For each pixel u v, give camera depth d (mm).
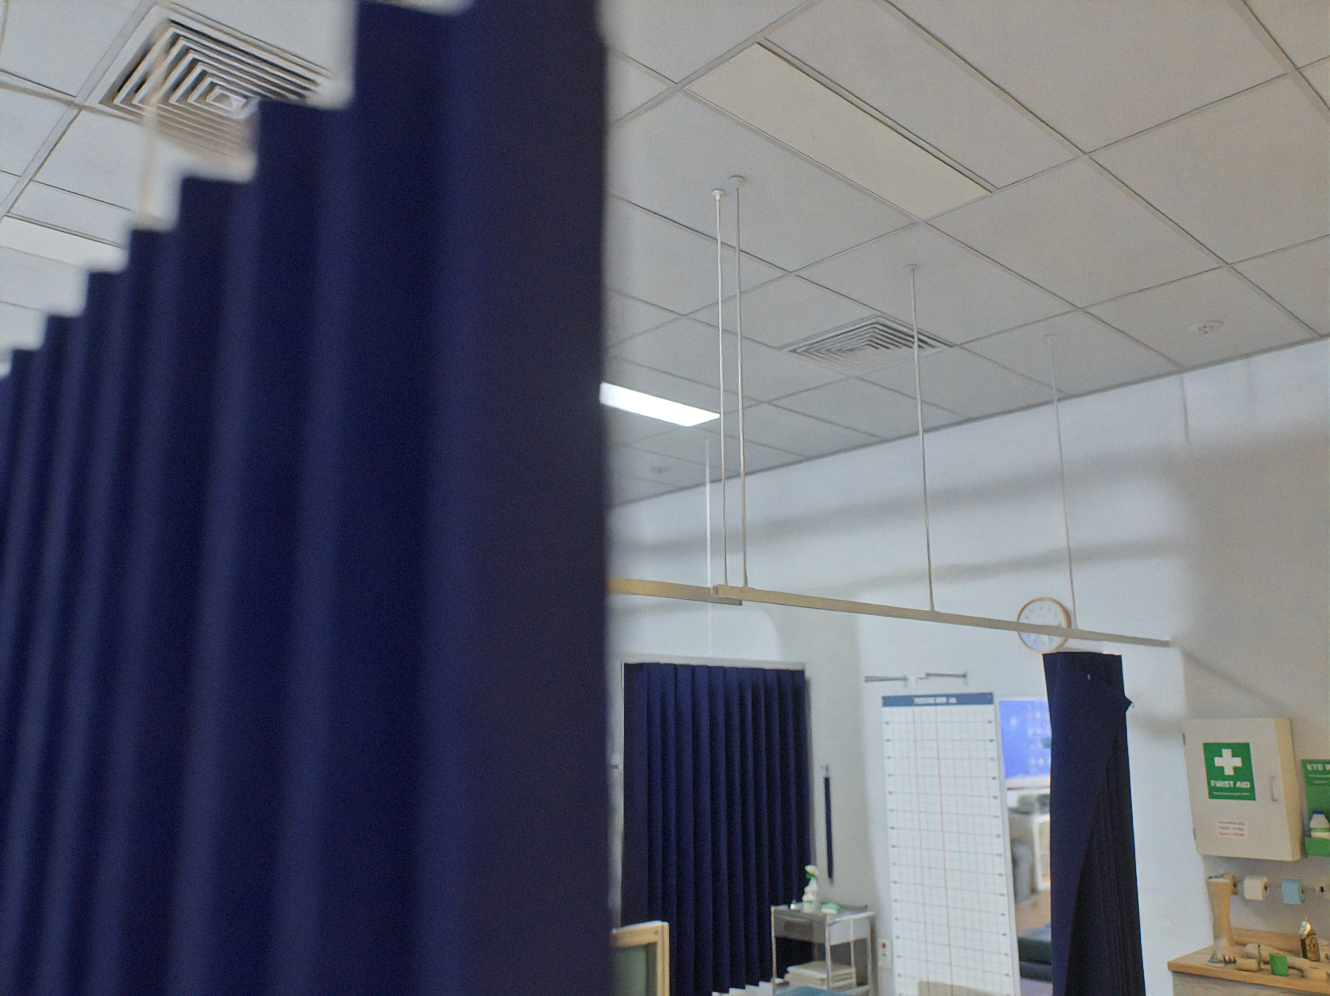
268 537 584
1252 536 5036
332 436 498
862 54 2845
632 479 7644
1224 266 4162
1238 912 4856
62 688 802
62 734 795
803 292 4394
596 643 424
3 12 1793
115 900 625
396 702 482
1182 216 3761
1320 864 4649
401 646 488
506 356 429
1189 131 3224
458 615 401
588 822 408
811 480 7055
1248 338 4948
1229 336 4921
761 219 3763
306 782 465
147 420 773
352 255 518
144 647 656
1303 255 4080
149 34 2733
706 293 4396
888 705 6366
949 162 3385
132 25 2703
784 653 7015
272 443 595
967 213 3728
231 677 565
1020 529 5909
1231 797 4757
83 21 2694
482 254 434
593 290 455
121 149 3285
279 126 634
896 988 6062
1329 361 4901
